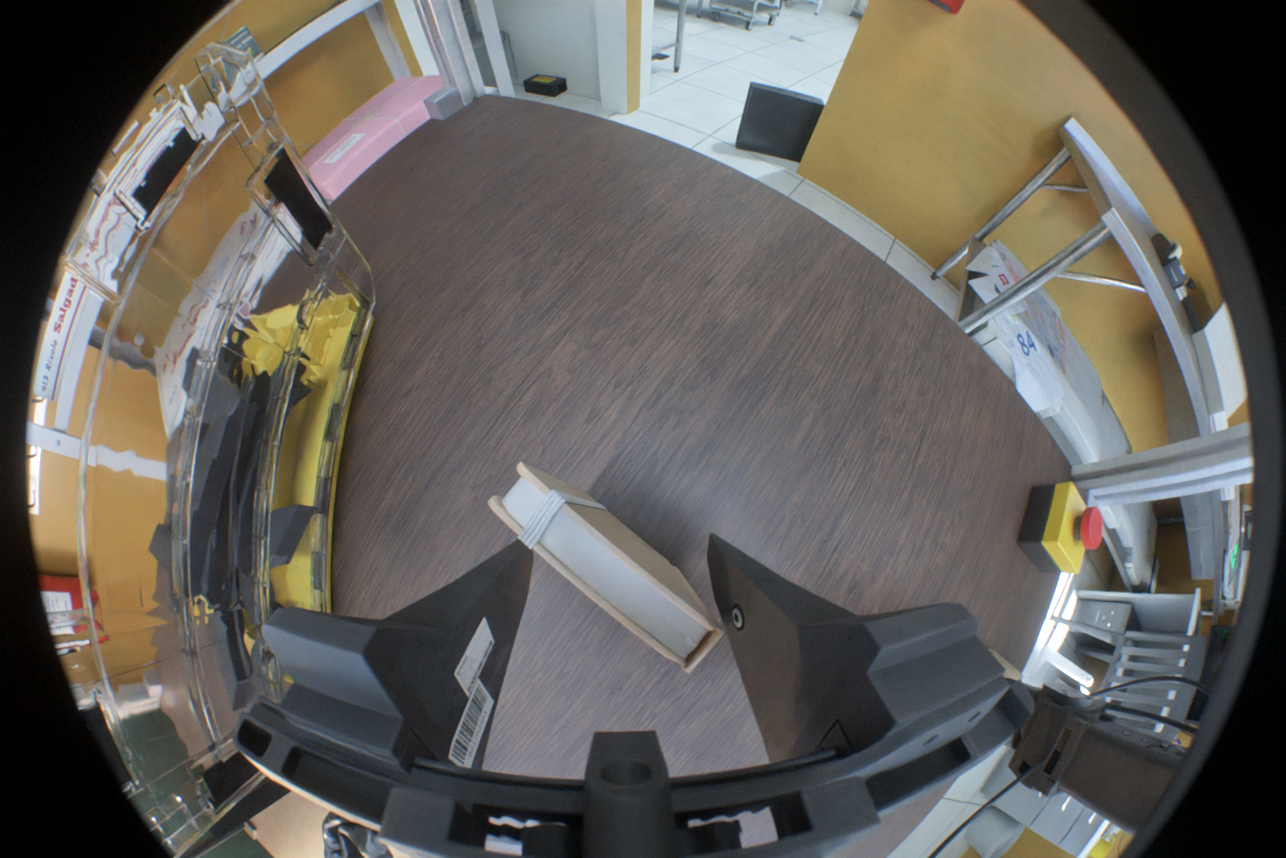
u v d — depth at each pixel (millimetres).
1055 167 399
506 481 244
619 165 296
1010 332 695
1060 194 481
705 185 295
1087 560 976
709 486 249
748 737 220
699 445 253
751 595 90
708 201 291
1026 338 699
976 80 397
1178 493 105
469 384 254
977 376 276
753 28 1575
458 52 238
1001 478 260
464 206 283
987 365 279
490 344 260
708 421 256
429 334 260
